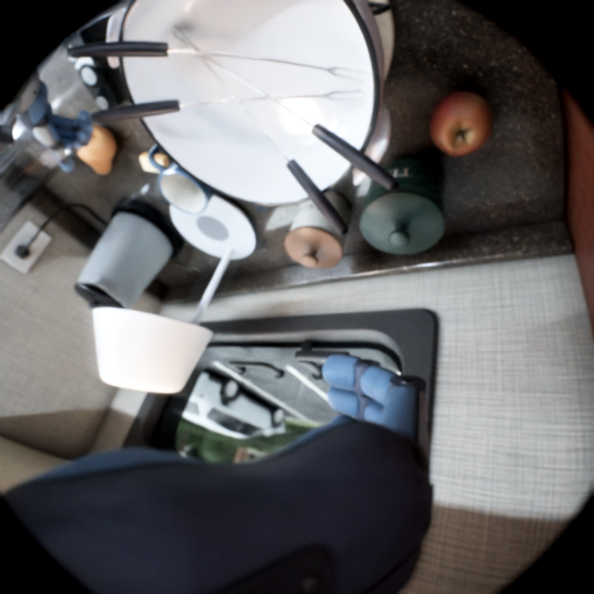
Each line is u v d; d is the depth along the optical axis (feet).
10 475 1.237
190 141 1.130
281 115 1.089
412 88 1.088
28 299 2.211
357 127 0.995
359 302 1.808
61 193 2.297
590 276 1.026
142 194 2.061
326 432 0.216
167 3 0.768
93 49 0.702
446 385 1.287
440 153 1.274
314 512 0.166
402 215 1.285
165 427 2.347
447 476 1.092
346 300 1.871
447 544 0.963
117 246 2.002
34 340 2.229
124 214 2.115
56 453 2.271
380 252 1.853
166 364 1.479
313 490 0.174
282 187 1.171
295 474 0.181
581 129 0.807
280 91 1.013
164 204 2.091
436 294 1.562
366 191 1.560
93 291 1.924
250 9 0.805
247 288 2.413
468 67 0.960
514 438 1.038
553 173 1.163
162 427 2.325
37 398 2.208
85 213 2.455
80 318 2.539
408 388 0.327
